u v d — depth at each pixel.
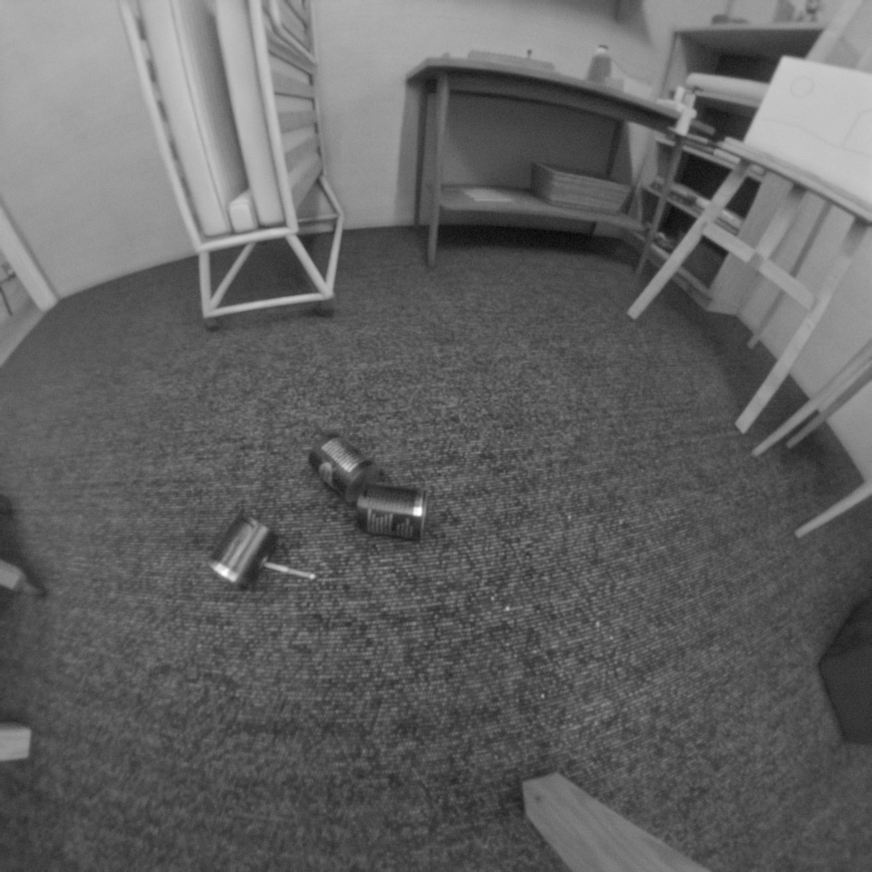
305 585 0.534
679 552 0.537
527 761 0.353
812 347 0.769
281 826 0.288
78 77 0.588
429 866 0.255
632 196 1.367
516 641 0.472
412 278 1.154
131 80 0.699
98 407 0.805
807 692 0.299
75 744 0.301
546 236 1.488
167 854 0.221
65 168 0.878
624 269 1.302
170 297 1.187
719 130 0.847
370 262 1.248
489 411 0.763
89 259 1.302
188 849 0.236
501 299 1.067
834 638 0.342
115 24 0.485
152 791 0.287
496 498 0.631
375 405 0.778
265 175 0.640
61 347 1.049
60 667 0.383
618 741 0.350
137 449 0.708
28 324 1.279
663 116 0.687
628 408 0.769
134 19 0.256
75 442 0.724
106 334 1.061
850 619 0.343
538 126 1.118
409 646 0.474
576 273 1.228
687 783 0.276
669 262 0.829
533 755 0.358
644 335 0.972
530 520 0.601
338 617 0.502
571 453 0.689
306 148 0.854
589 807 0.218
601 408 0.768
